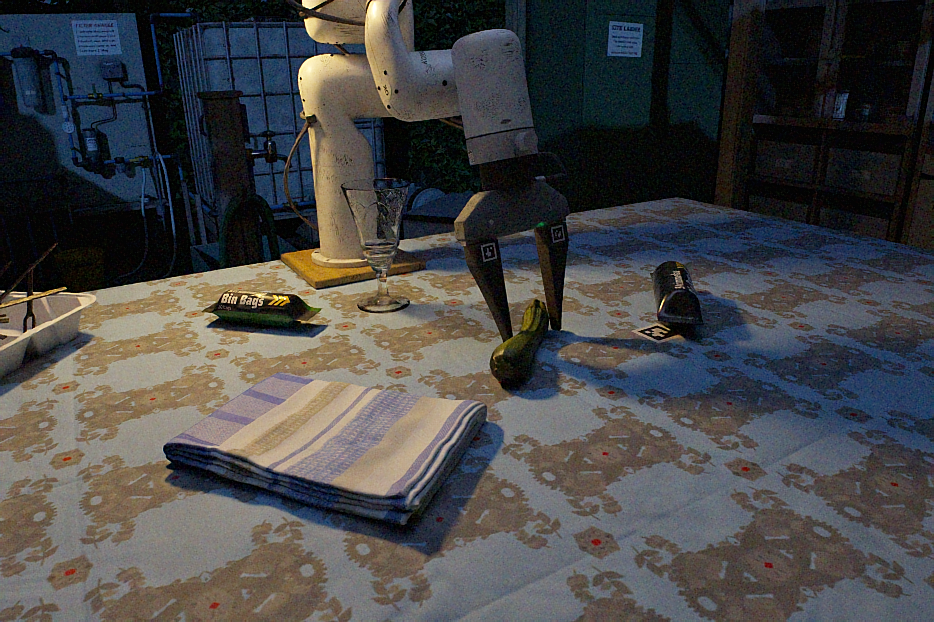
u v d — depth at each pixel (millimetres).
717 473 507
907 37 2830
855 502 467
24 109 3756
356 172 979
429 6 5337
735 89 2039
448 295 919
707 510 465
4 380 684
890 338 747
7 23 3589
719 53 3118
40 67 3736
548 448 546
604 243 1172
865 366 679
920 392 621
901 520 446
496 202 692
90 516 468
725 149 2118
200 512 472
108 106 3981
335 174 972
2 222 3787
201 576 411
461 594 395
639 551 427
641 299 889
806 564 410
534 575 409
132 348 761
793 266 1022
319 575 412
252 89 3411
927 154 2569
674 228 1271
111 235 4426
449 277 998
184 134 4413
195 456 514
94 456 544
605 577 406
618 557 422
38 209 3946
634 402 618
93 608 385
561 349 737
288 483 483
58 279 4042
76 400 639
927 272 982
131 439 569
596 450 542
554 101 2954
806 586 392
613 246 1151
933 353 705
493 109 663
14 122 3749
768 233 1224
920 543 423
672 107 3064
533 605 385
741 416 588
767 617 371
